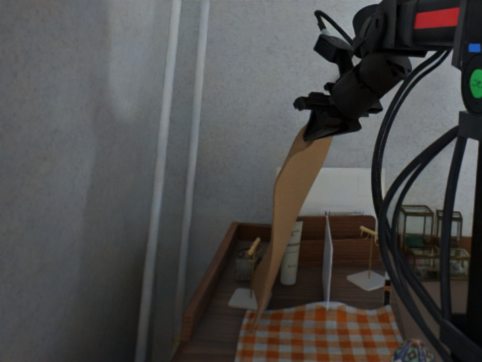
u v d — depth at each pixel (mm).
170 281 1272
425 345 643
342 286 996
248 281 989
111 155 940
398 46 661
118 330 1037
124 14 953
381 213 536
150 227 1059
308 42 1272
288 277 986
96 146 875
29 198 683
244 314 872
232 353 763
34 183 692
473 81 467
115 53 925
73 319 835
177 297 1213
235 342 791
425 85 1283
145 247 1166
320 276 1032
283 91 1272
